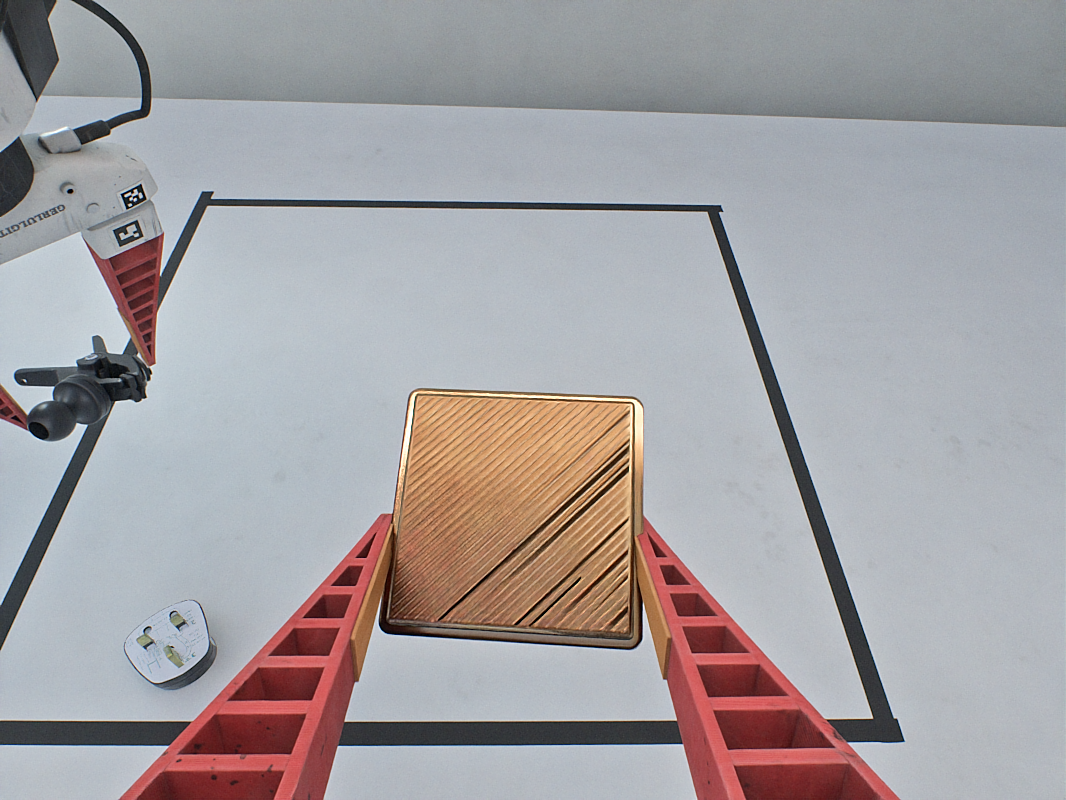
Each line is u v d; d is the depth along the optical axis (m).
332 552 0.530
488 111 0.978
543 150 0.917
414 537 0.196
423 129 0.939
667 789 0.434
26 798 0.415
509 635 0.189
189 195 0.820
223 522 0.542
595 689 0.472
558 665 0.482
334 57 1.009
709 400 0.646
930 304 0.748
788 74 1.041
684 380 0.661
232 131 0.916
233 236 0.773
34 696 0.453
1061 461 0.616
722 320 0.717
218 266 0.739
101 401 0.424
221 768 0.117
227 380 0.637
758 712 0.133
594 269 0.762
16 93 0.245
